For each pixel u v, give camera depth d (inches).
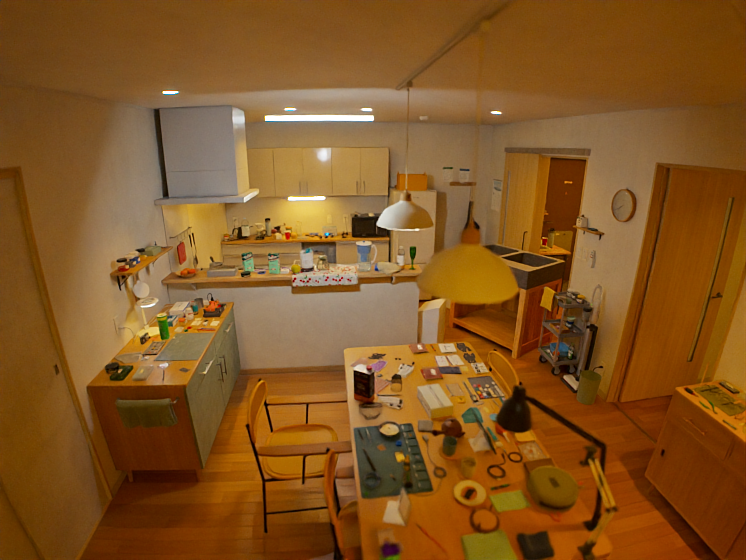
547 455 68.86
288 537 82.59
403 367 98.25
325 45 53.25
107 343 93.45
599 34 42.89
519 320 154.21
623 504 88.69
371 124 208.95
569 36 44.89
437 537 53.61
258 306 138.85
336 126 207.20
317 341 145.87
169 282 128.25
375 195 221.20
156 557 75.33
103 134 92.38
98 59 52.80
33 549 61.56
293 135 206.07
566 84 77.80
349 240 209.89
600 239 131.54
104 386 83.69
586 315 138.31
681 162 95.50
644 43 44.26
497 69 67.30
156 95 92.94
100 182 91.69
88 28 38.77
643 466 100.19
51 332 73.51
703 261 114.37
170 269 136.26
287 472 80.13
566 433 115.17
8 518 57.05
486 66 65.27
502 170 207.93
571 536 52.62
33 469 64.08
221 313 122.85
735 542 64.53
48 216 72.24
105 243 94.14
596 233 128.84
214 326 114.87
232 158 127.09
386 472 65.66
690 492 76.42
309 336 144.84
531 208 175.48
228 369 124.29
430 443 72.68
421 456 69.16
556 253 190.39
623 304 121.09
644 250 111.89
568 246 244.47
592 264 135.34
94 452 83.66
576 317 147.17
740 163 78.48
